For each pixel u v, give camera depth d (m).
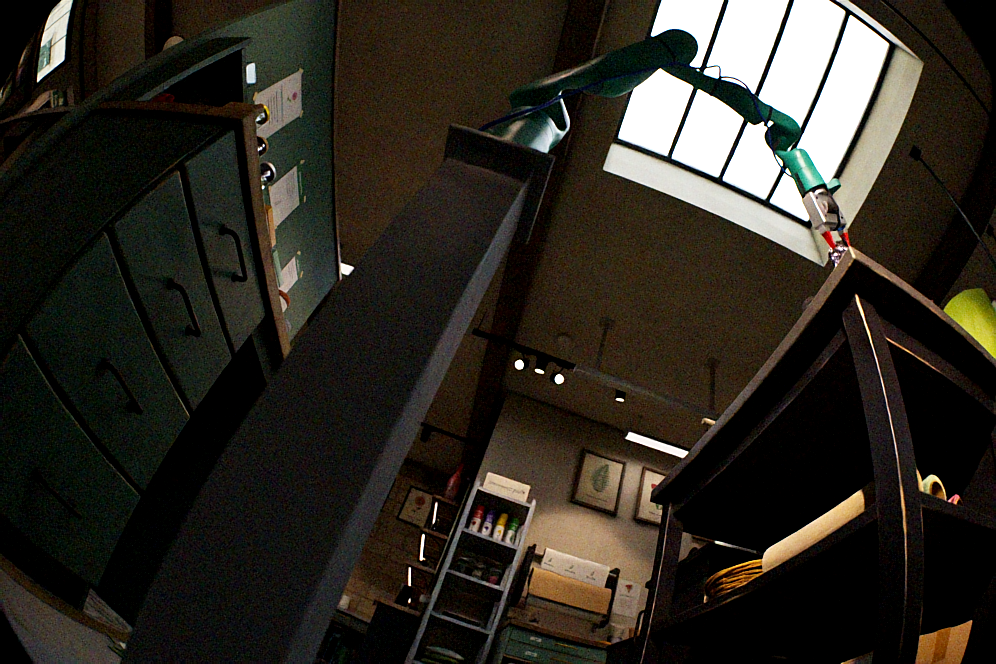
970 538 0.371
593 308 3.602
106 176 0.587
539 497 3.956
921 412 0.680
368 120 2.990
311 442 0.309
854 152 2.433
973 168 1.636
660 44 0.849
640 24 2.095
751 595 0.611
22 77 1.624
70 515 0.515
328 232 2.489
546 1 2.147
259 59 1.363
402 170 3.218
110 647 0.486
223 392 1.323
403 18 2.402
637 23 2.096
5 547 0.334
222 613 0.223
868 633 0.694
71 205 0.530
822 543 0.483
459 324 0.460
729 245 2.873
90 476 0.573
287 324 2.063
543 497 3.962
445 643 3.069
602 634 3.268
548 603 3.109
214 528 0.255
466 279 0.435
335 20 1.667
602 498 4.024
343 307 0.386
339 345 0.363
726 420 0.876
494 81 2.588
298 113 1.767
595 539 3.785
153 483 1.087
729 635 0.789
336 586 0.304
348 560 0.319
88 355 0.536
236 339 0.978
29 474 0.409
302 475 0.294
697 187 2.938
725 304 3.196
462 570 3.125
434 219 0.479
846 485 0.895
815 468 0.887
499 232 0.494
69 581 0.532
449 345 0.447
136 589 0.882
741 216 2.826
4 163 0.690
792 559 0.534
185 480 1.123
